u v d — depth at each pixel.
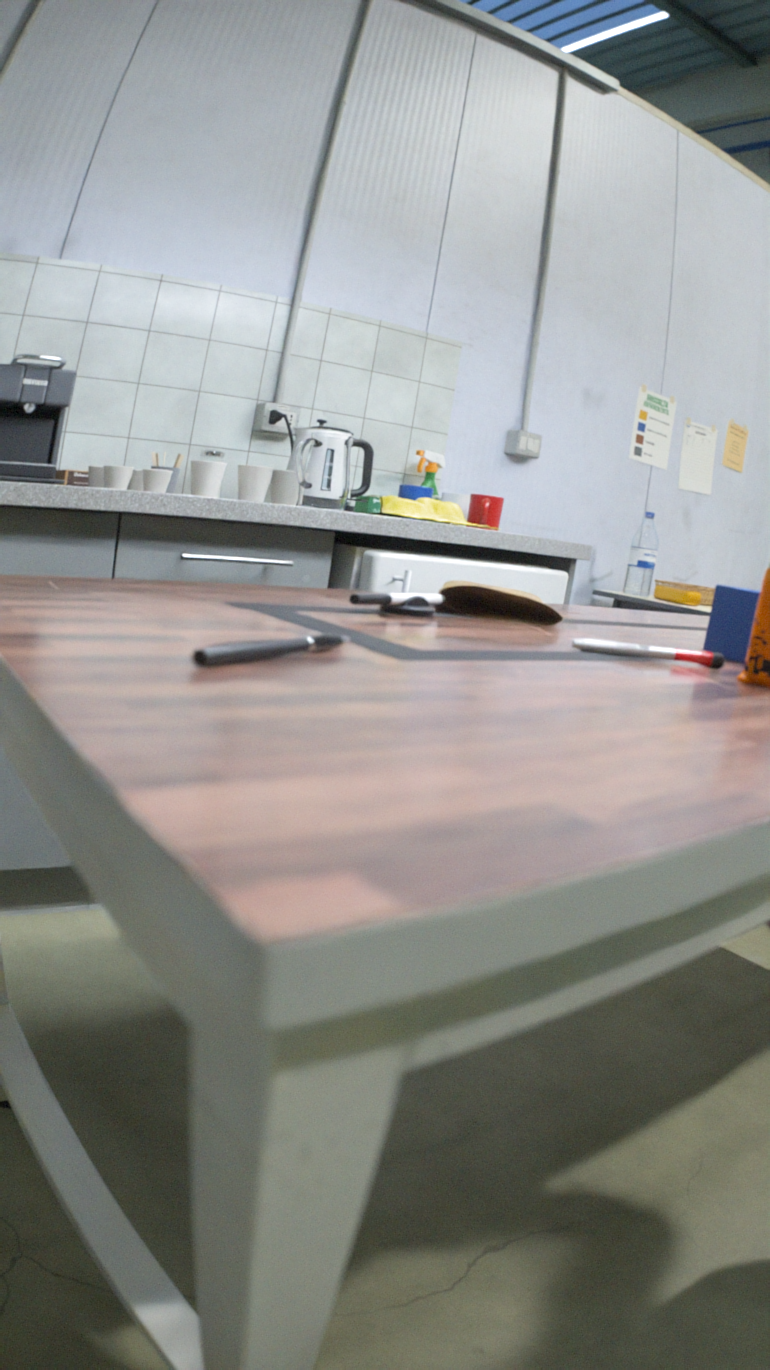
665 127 2.311
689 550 2.903
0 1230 0.617
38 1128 0.614
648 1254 0.684
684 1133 0.939
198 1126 0.219
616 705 0.445
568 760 0.317
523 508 2.420
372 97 1.742
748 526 3.082
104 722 0.291
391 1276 0.651
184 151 1.563
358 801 0.243
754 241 2.717
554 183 2.117
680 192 2.431
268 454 1.944
